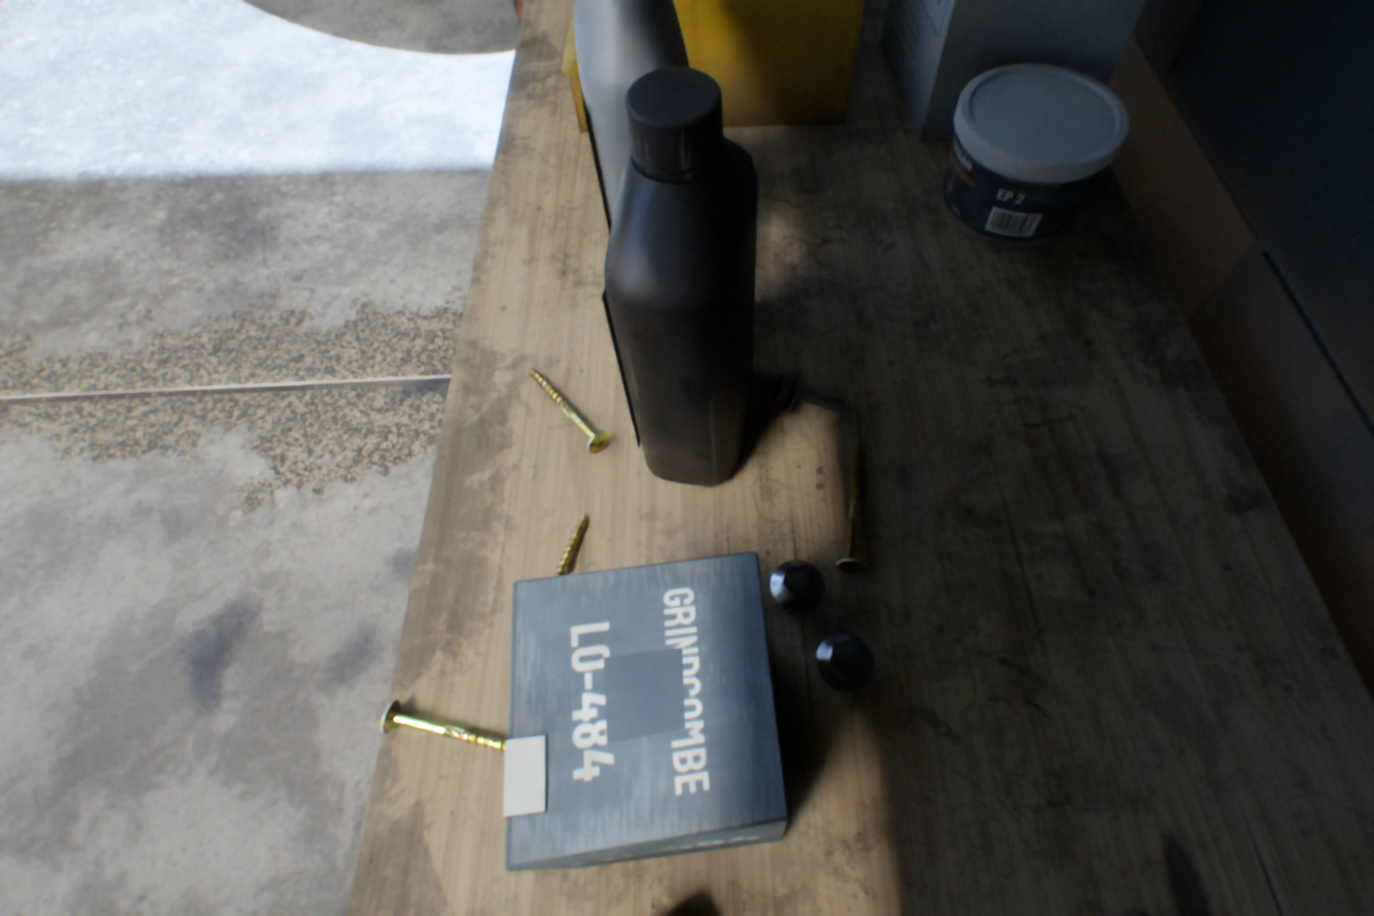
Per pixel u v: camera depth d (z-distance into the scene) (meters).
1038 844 0.339
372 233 0.871
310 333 0.791
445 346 0.773
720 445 0.400
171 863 0.528
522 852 0.234
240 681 0.595
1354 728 0.359
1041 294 0.515
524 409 0.483
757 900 0.333
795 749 0.366
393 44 1.087
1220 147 0.576
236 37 1.117
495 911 0.335
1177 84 0.625
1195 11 0.597
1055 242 0.541
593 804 0.241
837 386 0.482
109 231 0.894
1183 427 0.453
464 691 0.388
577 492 0.449
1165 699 0.370
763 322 0.514
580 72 0.389
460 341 0.517
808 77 0.589
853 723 0.371
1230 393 0.577
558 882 0.340
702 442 0.392
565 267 0.551
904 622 0.397
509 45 1.071
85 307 0.828
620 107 0.381
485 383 0.496
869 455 0.453
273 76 1.057
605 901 0.335
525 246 0.565
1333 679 0.372
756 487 0.445
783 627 0.399
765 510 0.436
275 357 0.776
